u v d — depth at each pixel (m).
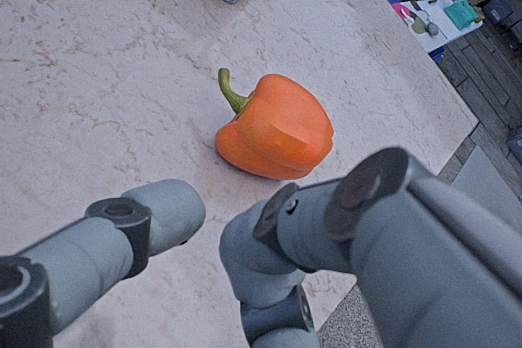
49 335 0.067
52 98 0.237
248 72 0.358
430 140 0.510
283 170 0.277
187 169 0.271
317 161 0.269
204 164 0.281
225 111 0.318
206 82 0.321
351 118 0.423
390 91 0.508
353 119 0.424
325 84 0.424
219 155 0.293
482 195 2.313
